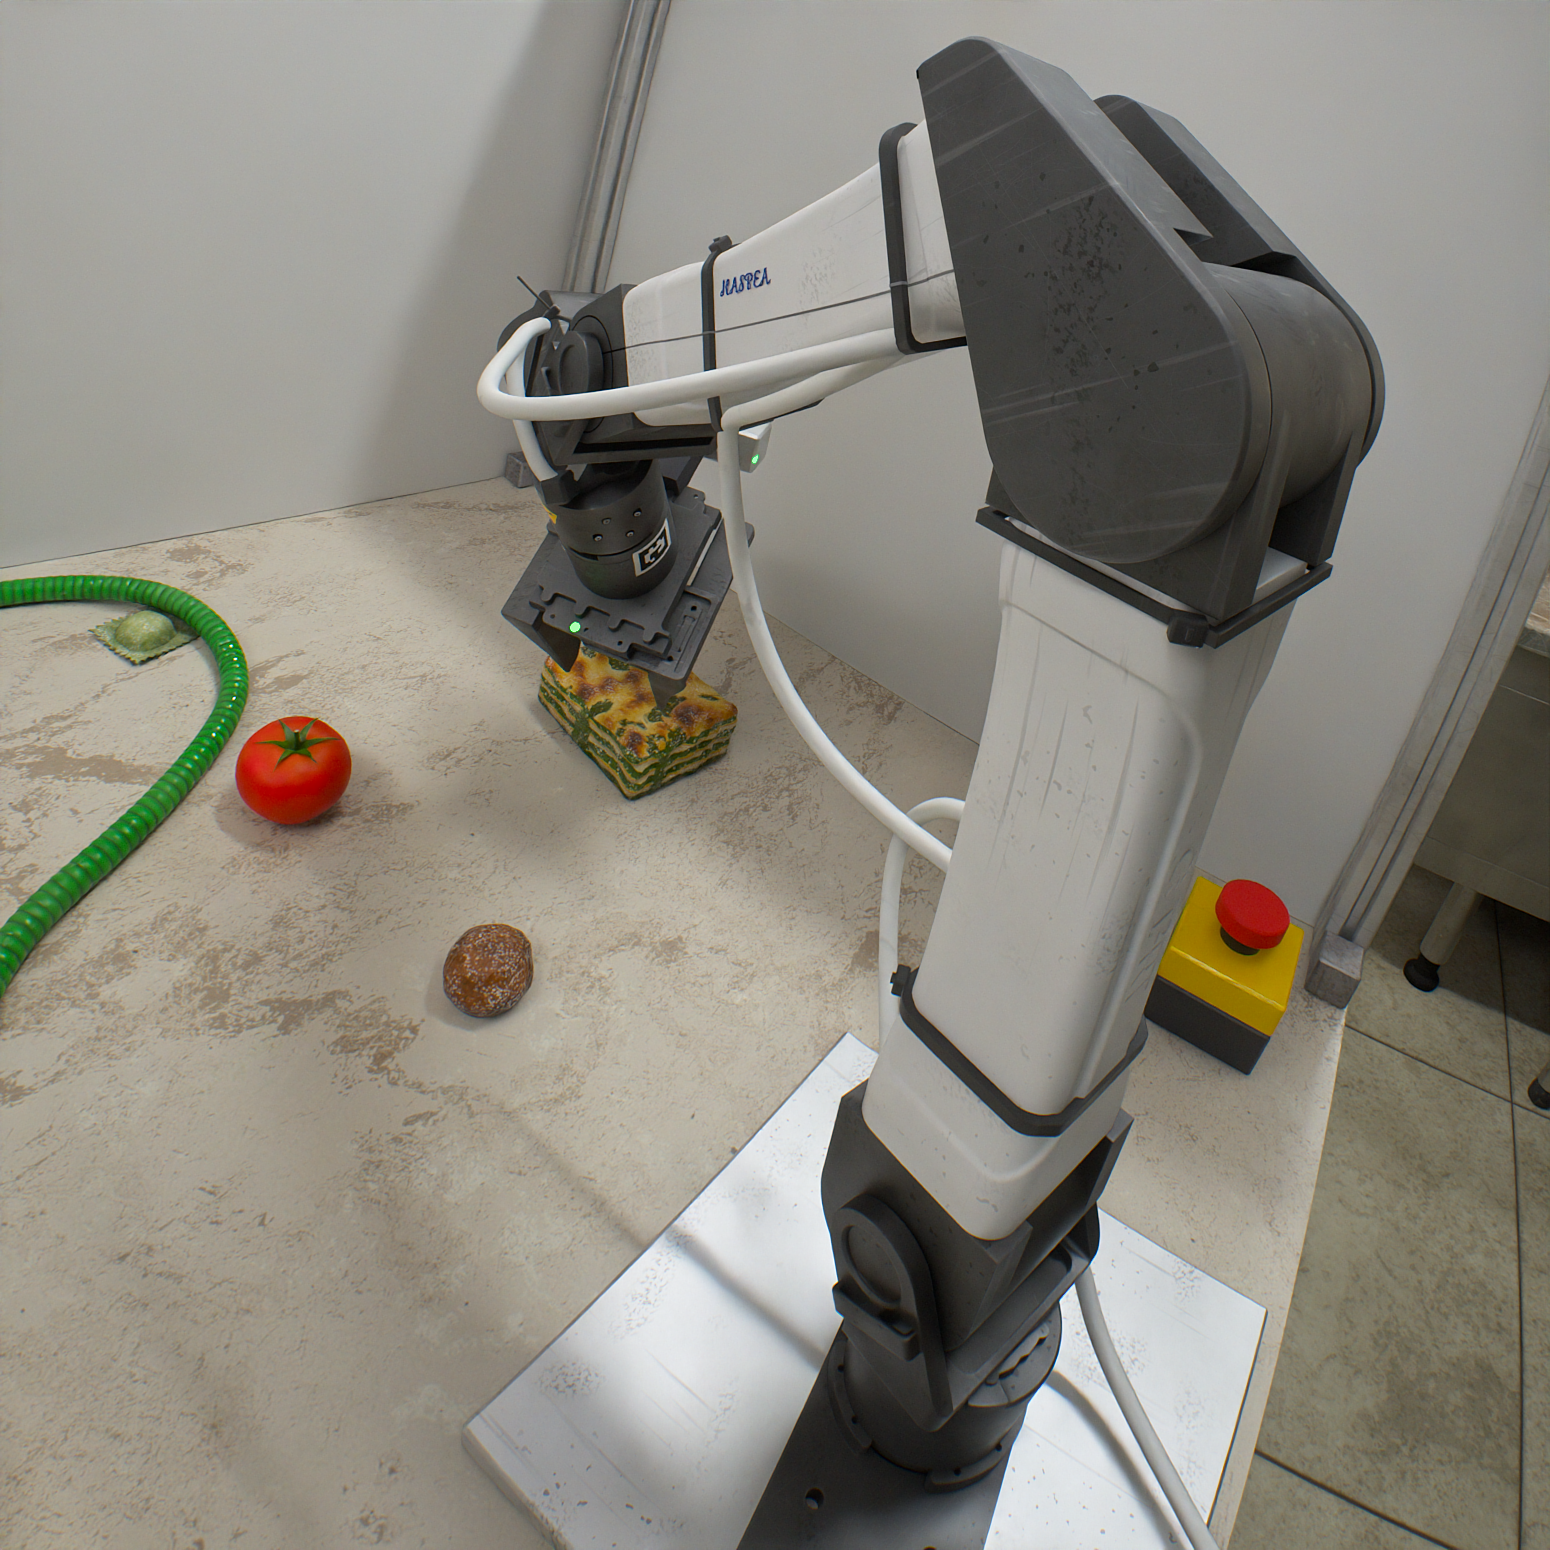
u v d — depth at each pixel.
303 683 0.489
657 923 0.410
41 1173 0.198
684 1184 0.284
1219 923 0.436
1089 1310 0.231
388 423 0.710
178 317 0.545
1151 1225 0.303
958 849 0.208
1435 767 0.459
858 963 0.418
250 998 0.297
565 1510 0.160
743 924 0.424
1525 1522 0.483
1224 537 0.162
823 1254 0.260
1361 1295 0.734
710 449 0.402
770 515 0.735
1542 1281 0.744
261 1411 0.163
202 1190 0.219
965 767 0.602
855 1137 0.208
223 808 0.382
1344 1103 1.002
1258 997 0.389
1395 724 0.492
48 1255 0.176
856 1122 0.208
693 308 0.310
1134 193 0.176
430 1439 0.173
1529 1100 1.019
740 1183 0.280
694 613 0.455
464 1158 0.268
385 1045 0.301
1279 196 0.542
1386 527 0.502
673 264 0.801
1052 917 0.187
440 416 0.754
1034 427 0.181
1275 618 0.195
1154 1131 0.350
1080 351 0.175
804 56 0.733
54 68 0.444
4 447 0.461
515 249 0.779
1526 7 0.473
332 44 0.591
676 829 0.477
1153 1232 0.300
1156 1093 0.371
